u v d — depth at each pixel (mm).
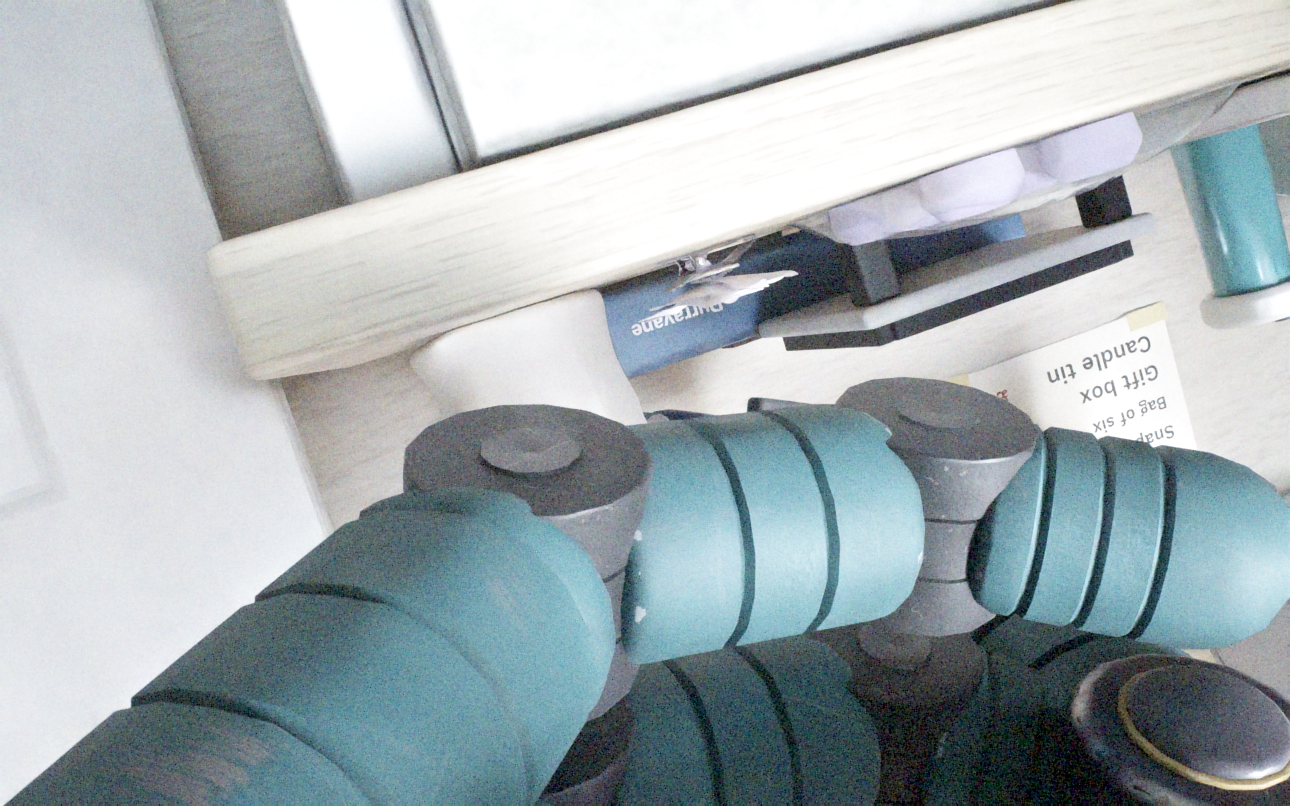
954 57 244
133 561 549
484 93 232
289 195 703
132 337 546
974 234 525
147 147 544
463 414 130
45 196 533
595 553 115
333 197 710
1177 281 861
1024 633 160
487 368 361
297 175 704
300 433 710
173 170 547
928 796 151
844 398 145
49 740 542
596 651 110
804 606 128
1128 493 131
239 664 86
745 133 233
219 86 691
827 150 238
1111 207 423
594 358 374
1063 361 836
